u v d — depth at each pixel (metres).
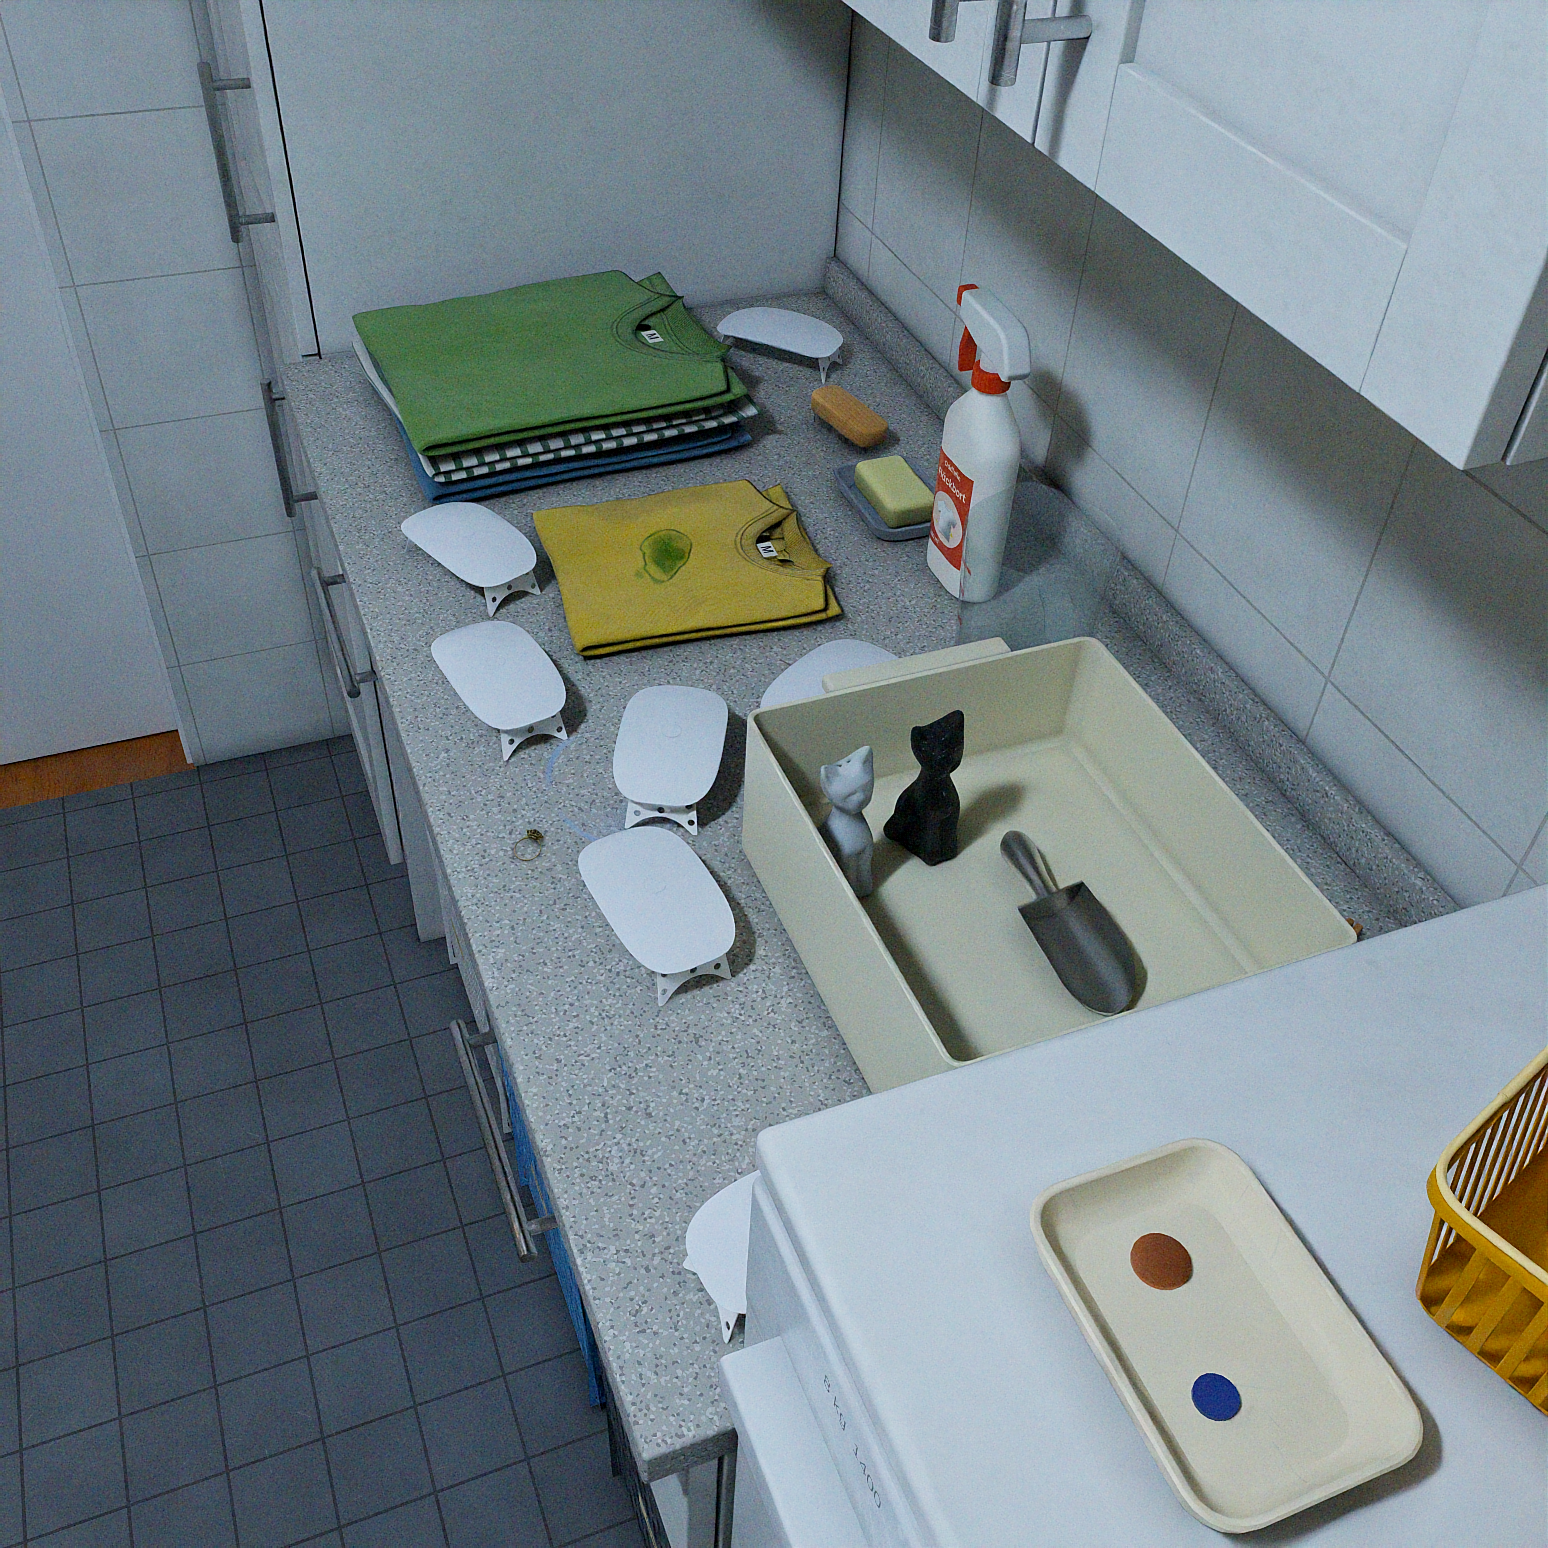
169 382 2.020
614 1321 0.831
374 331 1.495
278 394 1.637
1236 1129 0.606
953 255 1.496
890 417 1.562
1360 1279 0.560
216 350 2.017
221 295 1.973
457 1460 1.657
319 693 2.432
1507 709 0.961
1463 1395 0.530
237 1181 1.893
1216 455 1.179
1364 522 1.044
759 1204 0.605
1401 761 1.062
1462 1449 0.516
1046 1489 0.499
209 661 2.318
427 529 1.304
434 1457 1.659
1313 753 1.150
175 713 2.364
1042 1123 0.604
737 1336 0.828
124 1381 1.703
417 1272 1.816
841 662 1.196
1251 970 0.997
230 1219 1.855
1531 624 0.929
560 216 1.599
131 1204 1.863
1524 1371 0.534
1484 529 0.947
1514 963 0.678
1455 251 0.498
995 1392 0.522
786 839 0.990
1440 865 1.049
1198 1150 0.577
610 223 1.625
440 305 1.547
